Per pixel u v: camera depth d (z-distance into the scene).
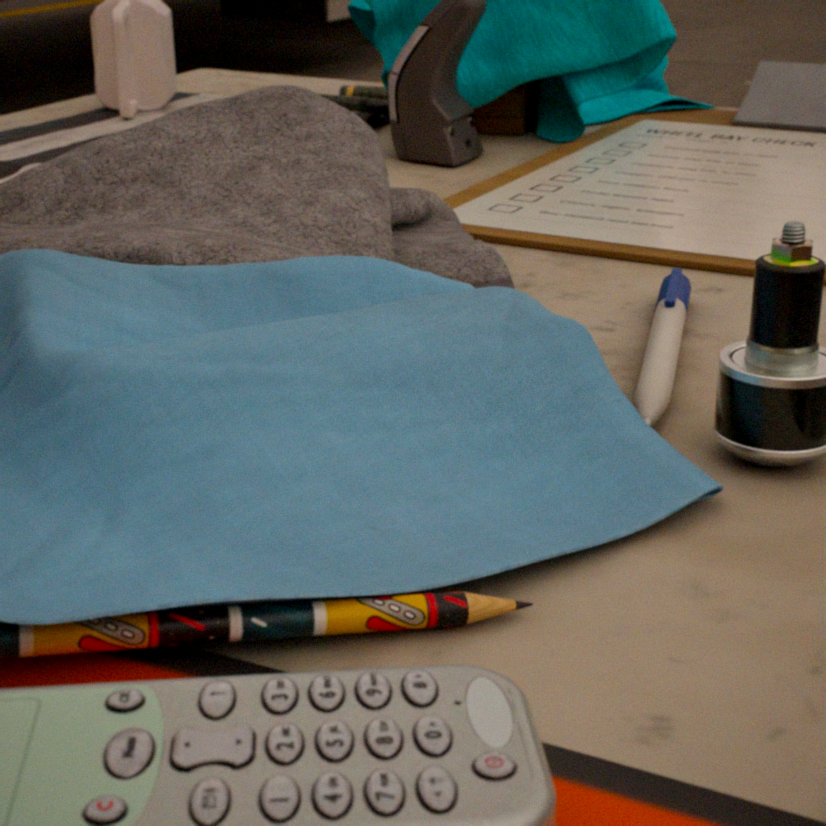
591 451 0.379
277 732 0.234
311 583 0.333
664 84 0.948
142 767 0.227
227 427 0.370
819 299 0.380
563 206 0.655
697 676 0.299
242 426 0.371
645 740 0.279
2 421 0.403
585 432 0.384
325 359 0.384
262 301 0.429
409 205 0.586
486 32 0.784
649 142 0.784
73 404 0.378
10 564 0.344
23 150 0.784
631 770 0.267
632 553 0.350
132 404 0.373
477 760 0.227
